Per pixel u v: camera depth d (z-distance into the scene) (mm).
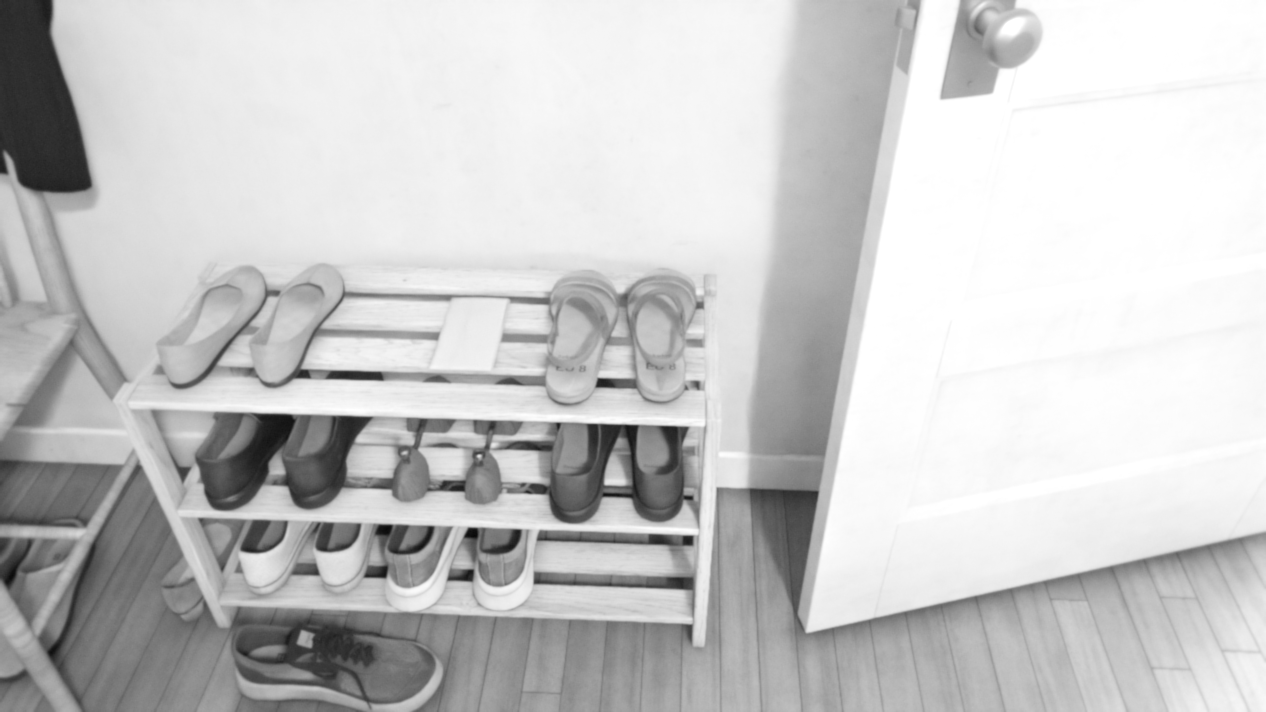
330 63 1253
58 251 1323
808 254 1400
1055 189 1046
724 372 1551
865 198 1336
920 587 1466
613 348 1266
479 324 1296
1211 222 1136
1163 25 934
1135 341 1223
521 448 1598
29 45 1143
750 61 1220
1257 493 1530
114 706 1397
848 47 1202
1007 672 1432
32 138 1171
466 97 1273
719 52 1215
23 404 1242
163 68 1270
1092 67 945
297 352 1223
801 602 1466
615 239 1401
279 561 1444
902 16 882
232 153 1346
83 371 1628
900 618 1504
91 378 1638
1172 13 928
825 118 1264
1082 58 936
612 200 1360
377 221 1404
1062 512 1430
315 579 1479
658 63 1229
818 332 1489
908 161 963
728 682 1422
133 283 1502
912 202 997
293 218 1409
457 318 1308
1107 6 906
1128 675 1427
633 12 1189
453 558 1502
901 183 978
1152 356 1267
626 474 1369
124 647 1471
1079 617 1503
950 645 1467
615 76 1243
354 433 1409
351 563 1435
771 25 1190
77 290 1517
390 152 1331
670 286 1343
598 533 1634
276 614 1515
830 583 1401
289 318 1304
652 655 1456
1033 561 1497
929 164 971
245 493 1318
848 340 1139
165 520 1660
